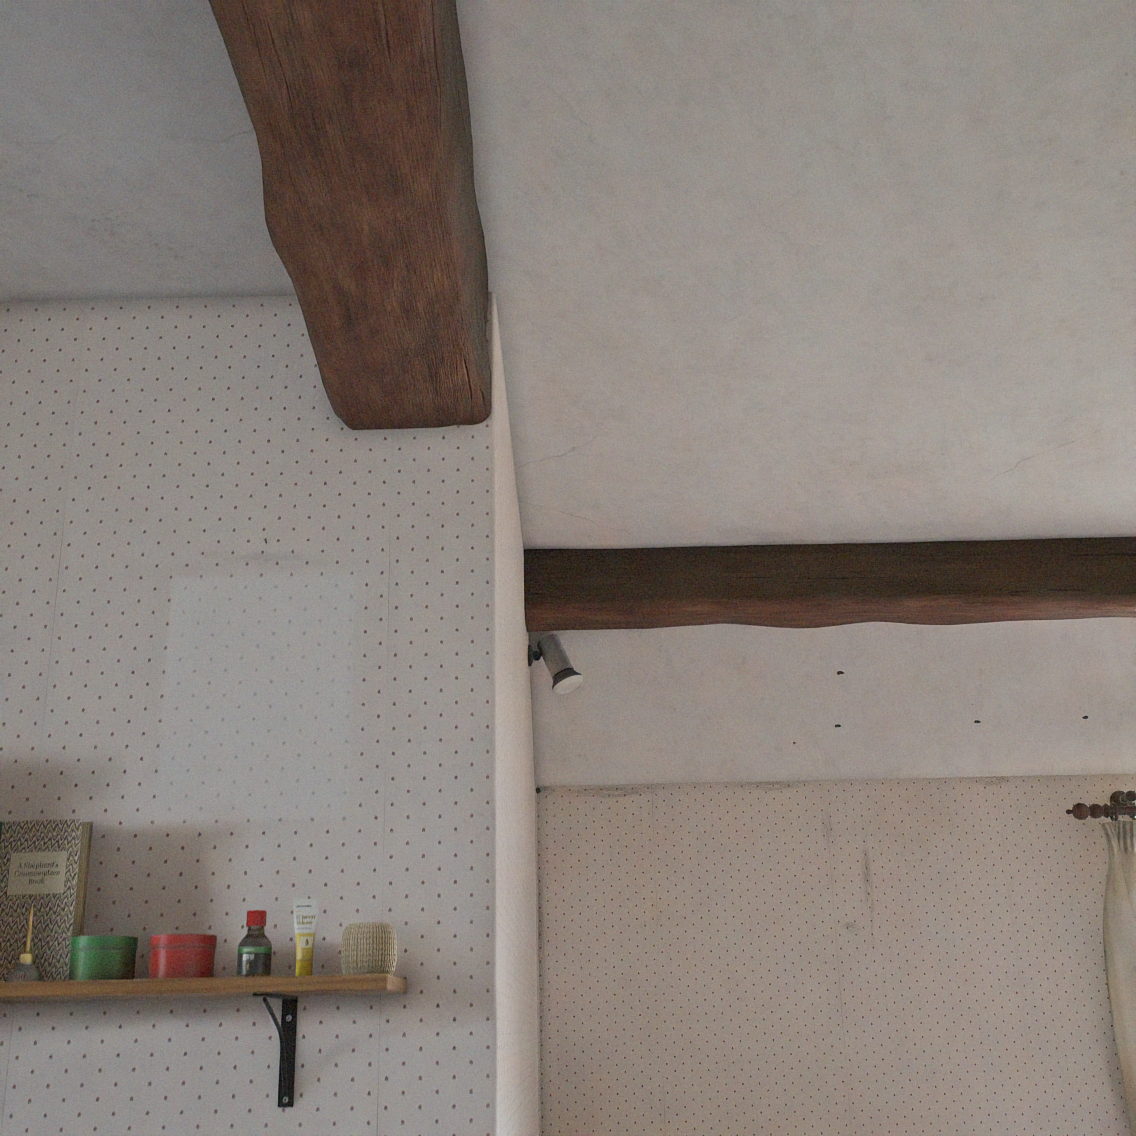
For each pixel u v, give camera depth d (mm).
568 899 4112
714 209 2129
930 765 4197
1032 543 3614
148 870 2046
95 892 2036
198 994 1808
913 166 2032
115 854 2054
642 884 4125
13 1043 1970
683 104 1885
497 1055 1969
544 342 2529
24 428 2274
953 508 3391
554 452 3011
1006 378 2710
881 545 3619
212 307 2344
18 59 1771
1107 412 2872
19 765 2097
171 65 1788
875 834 4170
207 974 1878
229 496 2235
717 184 2066
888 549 3615
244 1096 1947
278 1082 1952
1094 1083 3945
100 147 1949
